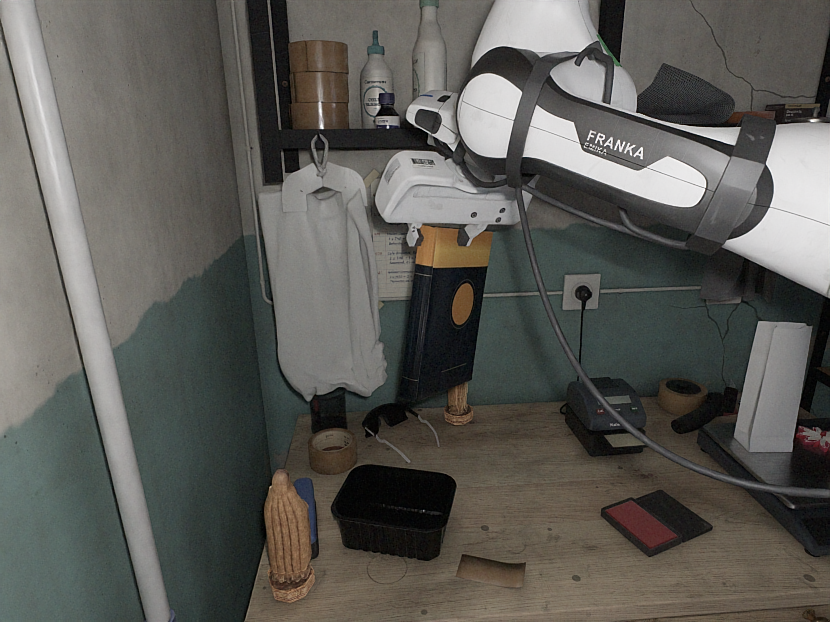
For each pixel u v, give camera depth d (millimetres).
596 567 831
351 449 1070
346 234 931
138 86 661
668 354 1327
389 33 1054
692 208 359
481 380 1309
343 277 954
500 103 421
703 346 1327
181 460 755
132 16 652
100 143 564
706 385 1363
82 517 504
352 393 1293
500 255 1213
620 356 1318
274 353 1245
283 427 1307
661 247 1237
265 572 830
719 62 1119
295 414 1299
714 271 1015
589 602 770
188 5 857
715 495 988
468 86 441
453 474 1059
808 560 838
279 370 1260
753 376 1021
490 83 424
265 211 911
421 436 1192
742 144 340
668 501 969
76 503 495
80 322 446
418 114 590
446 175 606
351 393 1293
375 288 956
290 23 1035
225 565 939
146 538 523
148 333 663
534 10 482
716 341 1326
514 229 1197
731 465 1021
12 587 407
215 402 918
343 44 925
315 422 1189
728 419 1243
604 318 1283
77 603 491
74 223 425
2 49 419
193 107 862
